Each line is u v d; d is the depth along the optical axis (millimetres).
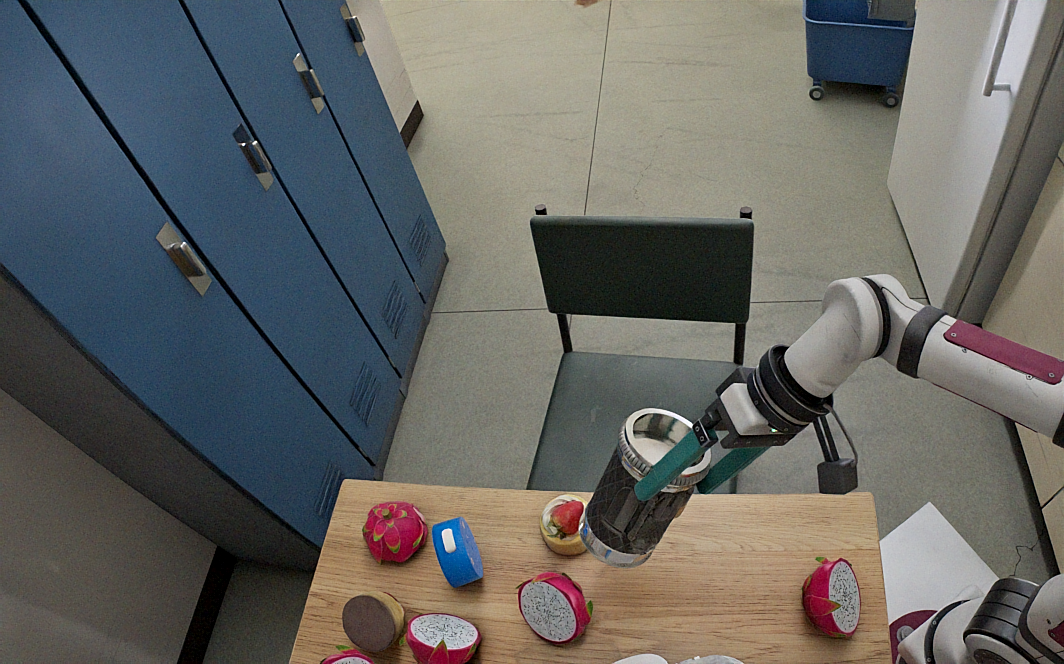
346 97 1616
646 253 1095
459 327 2148
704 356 1859
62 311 792
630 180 2470
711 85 2824
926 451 1499
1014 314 1378
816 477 1536
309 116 1448
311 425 1447
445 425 1898
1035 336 1274
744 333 1202
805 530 762
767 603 715
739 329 1194
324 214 1523
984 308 1608
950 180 1517
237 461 1179
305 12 1403
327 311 1534
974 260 1480
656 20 3406
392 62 2841
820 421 449
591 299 1205
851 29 2289
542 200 2502
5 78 682
